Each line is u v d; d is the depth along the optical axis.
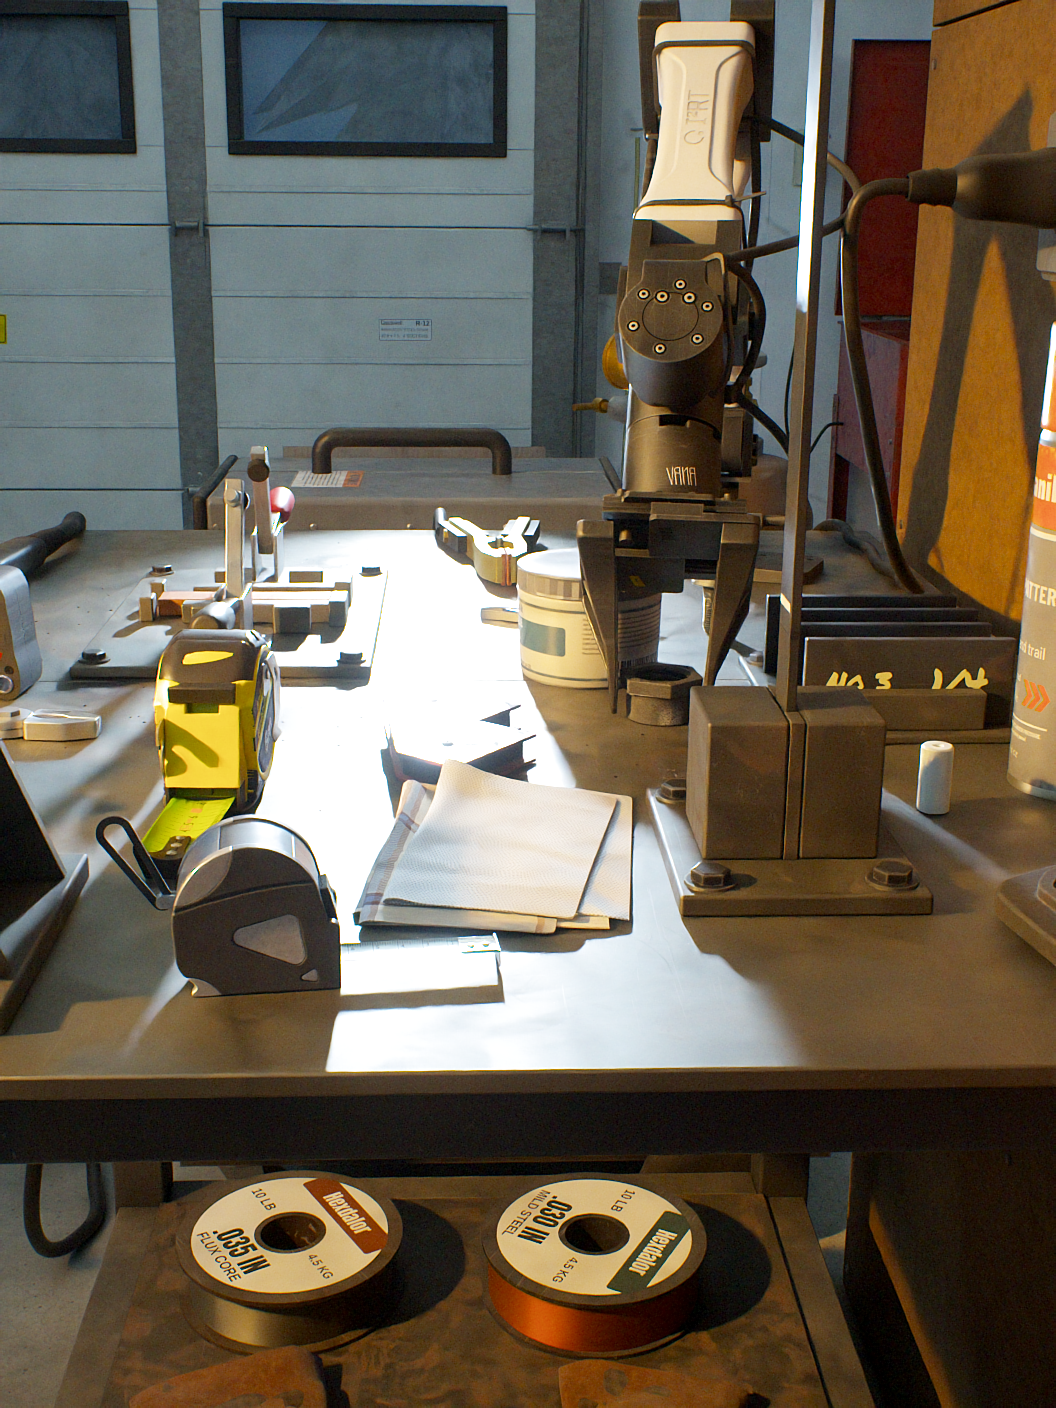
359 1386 1.394
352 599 1.243
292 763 0.916
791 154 3.439
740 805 0.754
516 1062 0.603
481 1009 0.642
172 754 0.830
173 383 3.469
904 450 1.589
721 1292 1.517
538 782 0.890
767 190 3.457
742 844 0.760
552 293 3.446
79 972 0.670
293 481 1.822
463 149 3.356
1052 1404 1.200
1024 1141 0.660
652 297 0.931
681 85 1.091
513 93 3.336
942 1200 1.472
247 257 3.404
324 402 3.492
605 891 0.743
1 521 3.535
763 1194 1.666
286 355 3.462
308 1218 1.527
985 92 1.343
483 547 1.358
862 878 0.743
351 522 1.735
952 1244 1.442
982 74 1.351
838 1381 1.411
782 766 0.750
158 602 1.195
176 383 3.467
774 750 0.747
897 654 0.963
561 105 3.344
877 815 0.758
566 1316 1.426
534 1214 1.535
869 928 0.717
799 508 0.735
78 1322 1.787
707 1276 1.539
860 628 0.995
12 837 0.724
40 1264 1.883
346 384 3.483
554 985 0.662
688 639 1.179
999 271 1.310
